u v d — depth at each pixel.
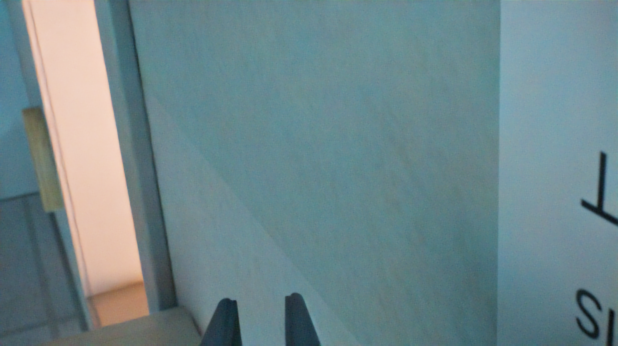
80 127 1.596
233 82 0.317
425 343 0.203
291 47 0.247
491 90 0.151
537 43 0.130
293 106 0.257
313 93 0.238
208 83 0.355
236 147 0.334
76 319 2.365
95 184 1.646
